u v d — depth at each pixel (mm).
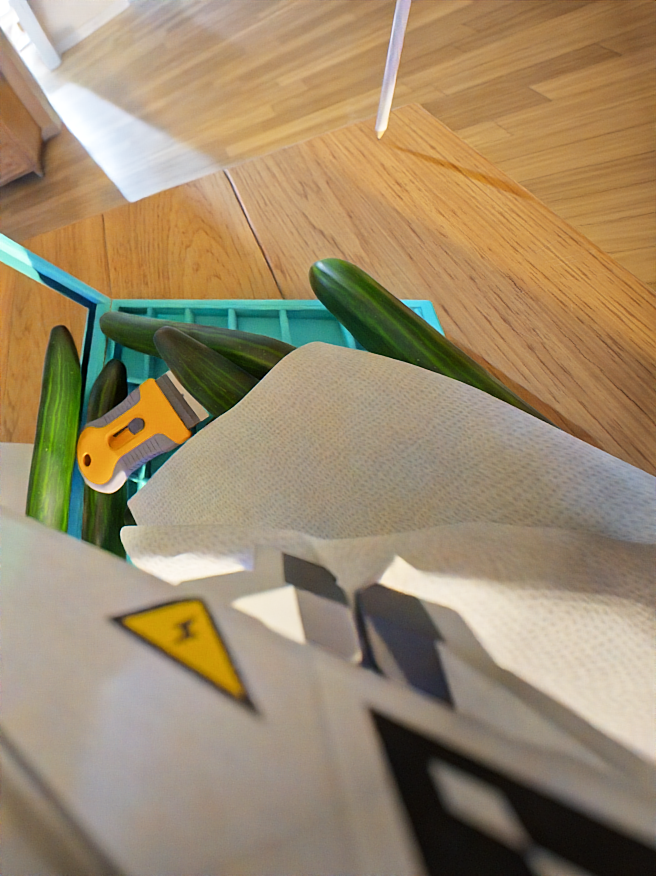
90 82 2254
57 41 2797
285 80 1267
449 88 914
